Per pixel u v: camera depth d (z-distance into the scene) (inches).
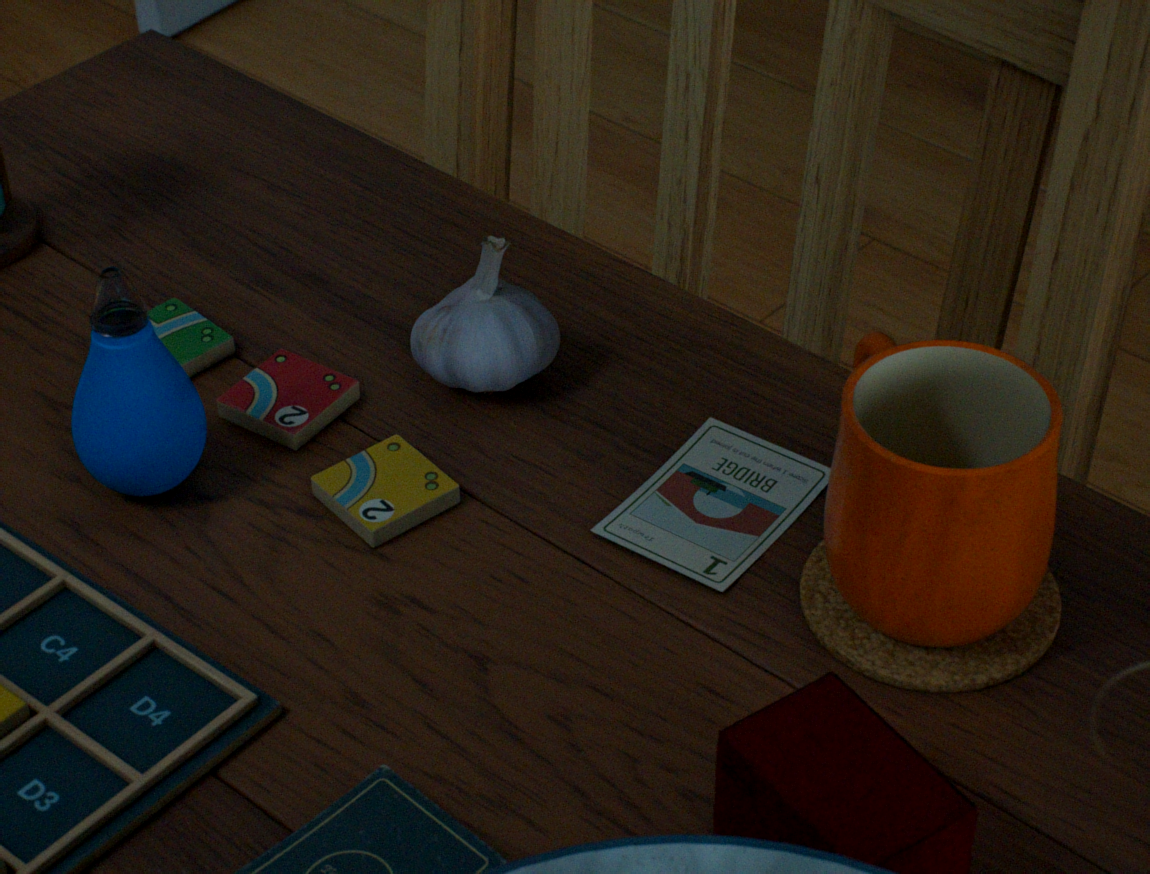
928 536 30.58
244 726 31.34
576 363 38.24
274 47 105.97
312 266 40.65
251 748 31.33
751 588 33.75
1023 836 29.87
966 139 98.56
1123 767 30.81
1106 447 81.67
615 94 102.07
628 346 38.60
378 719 31.73
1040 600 33.17
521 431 36.80
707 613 33.34
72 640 32.75
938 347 32.17
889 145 98.27
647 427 36.84
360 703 31.98
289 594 33.80
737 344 38.60
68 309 39.70
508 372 36.53
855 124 41.26
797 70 103.54
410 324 39.20
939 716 31.62
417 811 29.83
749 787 28.56
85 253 41.09
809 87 102.31
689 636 32.96
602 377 37.92
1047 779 30.66
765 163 97.25
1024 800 30.37
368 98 102.11
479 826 30.15
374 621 33.31
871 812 27.60
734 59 104.43
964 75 102.96
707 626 33.12
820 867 25.35
